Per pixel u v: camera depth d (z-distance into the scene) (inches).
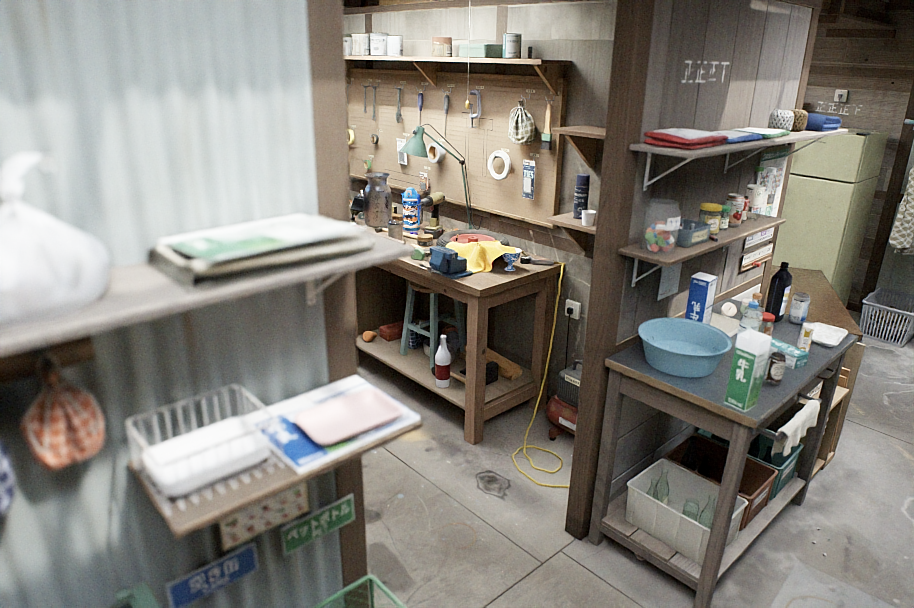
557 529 101.93
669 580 91.89
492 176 132.43
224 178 44.80
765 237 115.27
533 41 117.97
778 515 105.37
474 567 93.96
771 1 92.42
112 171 39.82
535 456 120.72
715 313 101.68
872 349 168.04
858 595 88.92
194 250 38.76
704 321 92.16
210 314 47.29
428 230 139.13
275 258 39.62
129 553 48.25
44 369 39.41
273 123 46.23
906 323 166.25
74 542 45.06
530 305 135.05
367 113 159.68
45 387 37.59
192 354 47.44
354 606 67.19
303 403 53.01
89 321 32.80
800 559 95.78
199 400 48.91
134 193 41.27
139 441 40.95
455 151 138.97
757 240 113.04
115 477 45.61
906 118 171.57
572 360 129.84
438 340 145.98
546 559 95.70
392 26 146.73
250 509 54.22
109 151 39.38
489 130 129.93
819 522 103.69
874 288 188.13
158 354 45.60
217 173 44.28
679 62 80.04
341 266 42.70
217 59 42.43
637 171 80.55
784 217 179.75
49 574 44.55
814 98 188.23
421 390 143.76
